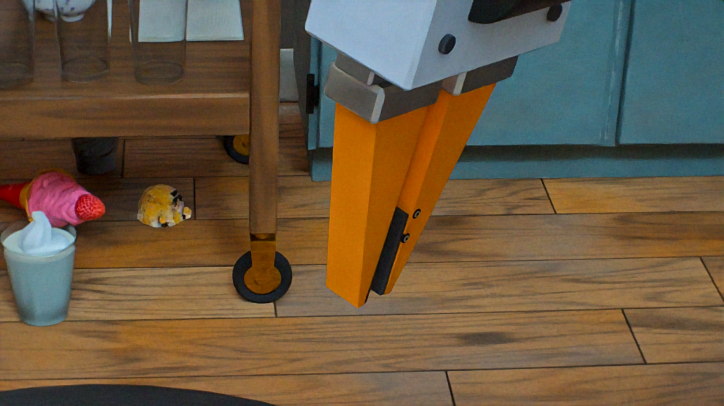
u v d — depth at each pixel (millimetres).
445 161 527
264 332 2008
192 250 2177
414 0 448
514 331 2031
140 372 1921
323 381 1920
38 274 1949
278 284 2054
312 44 2221
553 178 2402
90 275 2110
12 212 2250
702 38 2252
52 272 1954
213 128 1932
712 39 2255
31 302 1976
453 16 456
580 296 2110
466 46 471
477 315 2061
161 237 2205
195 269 2134
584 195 2358
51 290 1969
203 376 1920
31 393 750
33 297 1970
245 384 1908
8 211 2252
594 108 2288
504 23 482
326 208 2294
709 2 2227
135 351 1960
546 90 2267
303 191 2336
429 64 460
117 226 2227
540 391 1918
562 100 2277
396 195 513
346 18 465
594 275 2159
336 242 523
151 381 1905
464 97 513
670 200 2354
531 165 2387
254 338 1995
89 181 2339
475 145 2297
